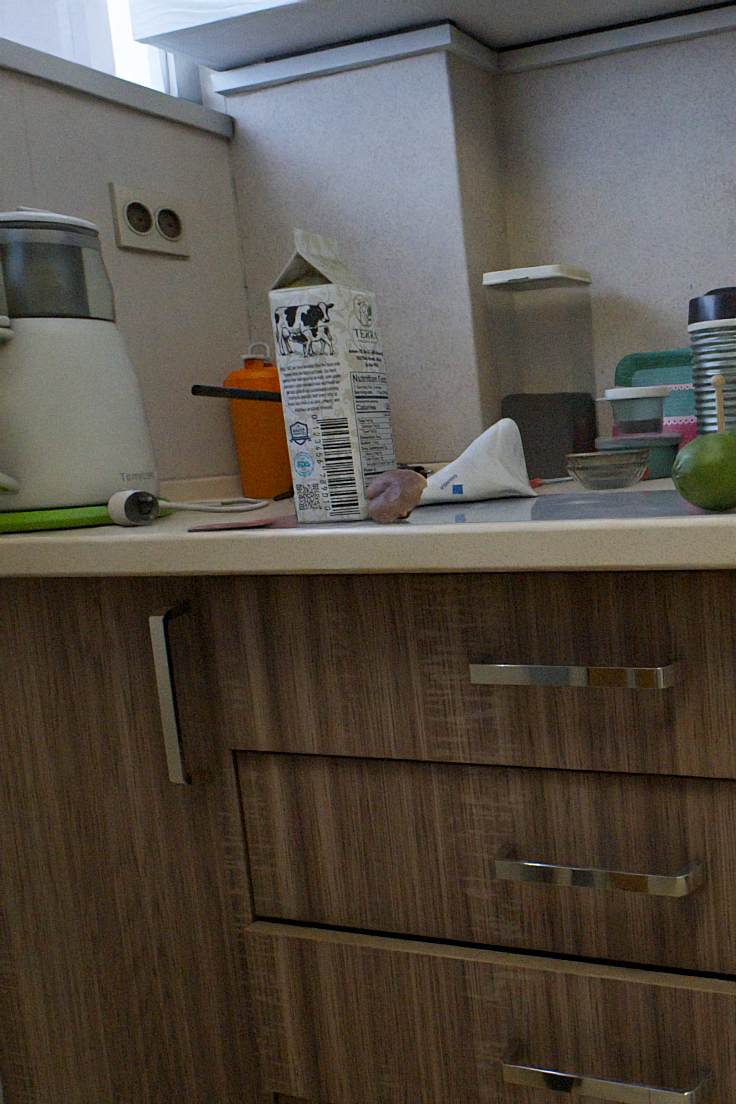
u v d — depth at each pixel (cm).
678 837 80.9
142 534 87.1
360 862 91.6
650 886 78.5
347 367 87.5
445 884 88.9
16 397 100.6
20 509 101.4
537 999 85.2
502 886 87.0
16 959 108.3
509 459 107.9
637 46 137.2
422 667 85.6
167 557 85.8
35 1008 108.3
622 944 83.8
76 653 99.8
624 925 83.5
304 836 93.4
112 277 128.7
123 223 129.3
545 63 141.5
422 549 77.5
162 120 136.6
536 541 74.2
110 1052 105.4
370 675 87.4
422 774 88.2
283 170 145.0
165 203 135.5
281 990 94.3
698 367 120.3
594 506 88.9
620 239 142.6
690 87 136.7
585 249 144.5
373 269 142.2
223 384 140.1
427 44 133.0
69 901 104.5
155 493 111.1
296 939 93.0
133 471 107.2
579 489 116.1
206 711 95.3
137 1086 104.7
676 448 129.4
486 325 141.8
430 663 85.3
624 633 79.1
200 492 138.2
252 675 91.7
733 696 76.8
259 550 82.6
